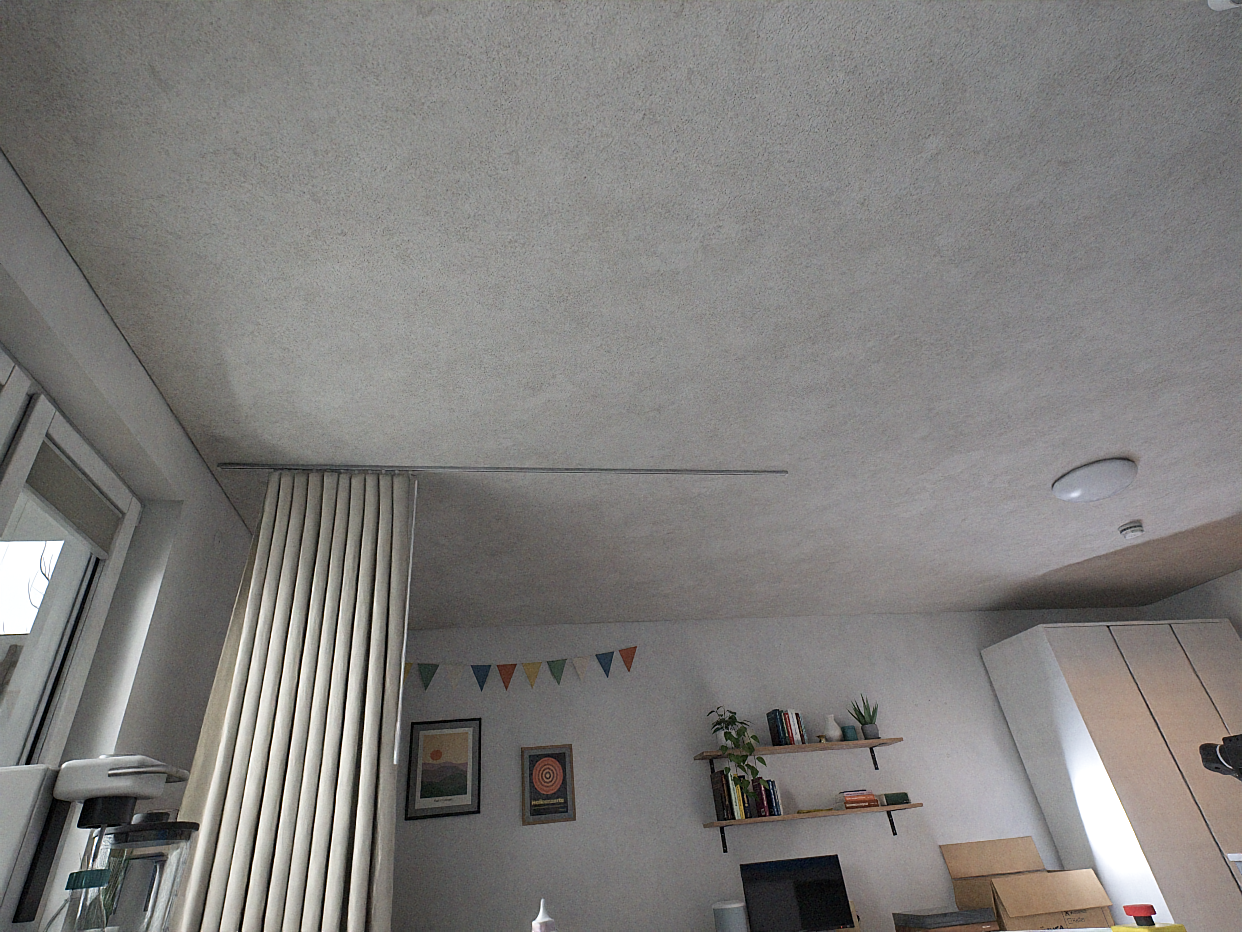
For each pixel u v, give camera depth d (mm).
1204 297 2127
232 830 1825
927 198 1690
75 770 947
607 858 3703
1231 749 2971
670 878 3708
